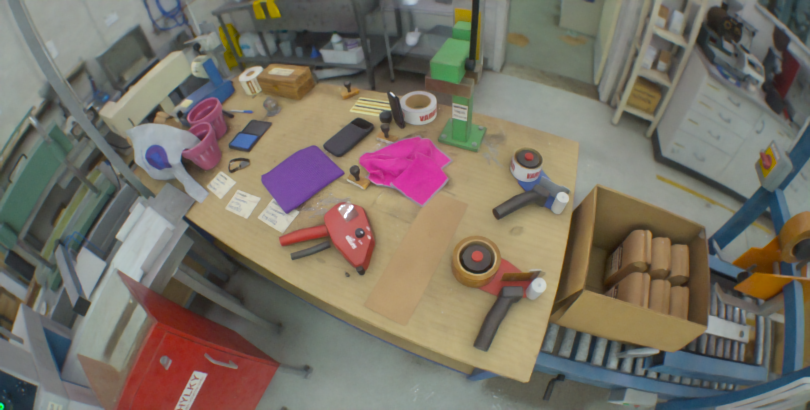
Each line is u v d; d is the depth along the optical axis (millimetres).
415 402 1197
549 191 691
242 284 1617
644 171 1749
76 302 450
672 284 626
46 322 496
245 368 821
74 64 1567
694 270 569
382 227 744
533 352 536
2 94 828
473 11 482
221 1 2942
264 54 2780
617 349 687
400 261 686
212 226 802
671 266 627
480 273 619
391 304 632
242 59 2866
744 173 1240
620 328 567
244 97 1177
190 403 598
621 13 1621
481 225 717
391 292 647
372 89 2499
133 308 650
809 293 215
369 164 839
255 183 876
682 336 478
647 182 1695
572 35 2922
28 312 420
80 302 462
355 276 679
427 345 576
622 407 990
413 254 694
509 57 2650
